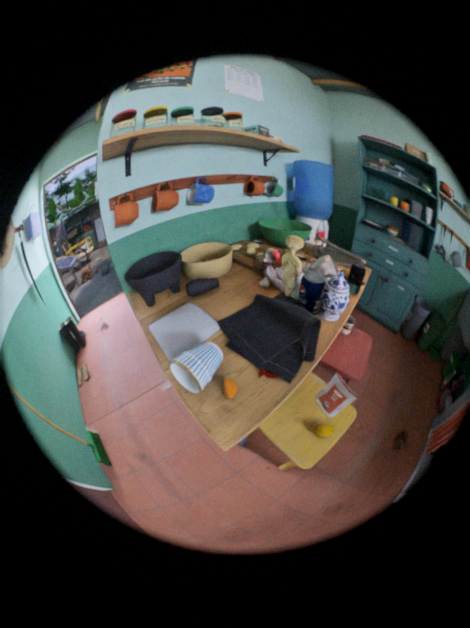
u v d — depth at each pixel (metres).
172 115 0.260
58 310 0.986
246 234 0.883
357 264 0.466
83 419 0.605
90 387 0.864
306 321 0.359
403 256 0.883
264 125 0.531
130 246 0.508
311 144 0.811
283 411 0.497
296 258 0.376
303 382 0.579
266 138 0.447
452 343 0.596
